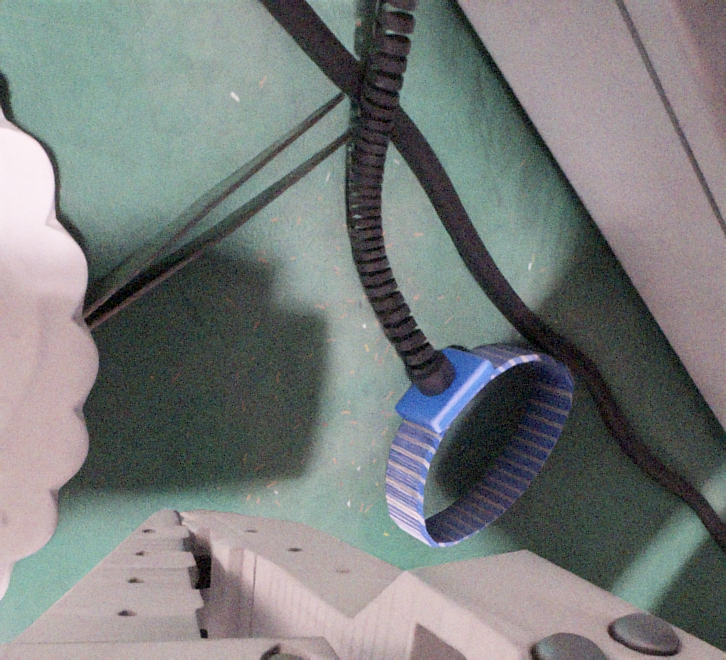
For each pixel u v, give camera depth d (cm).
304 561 10.5
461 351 24.1
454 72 20.9
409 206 21.9
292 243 20.6
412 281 23.1
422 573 7.7
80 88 16.7
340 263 21.6
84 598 8.8
